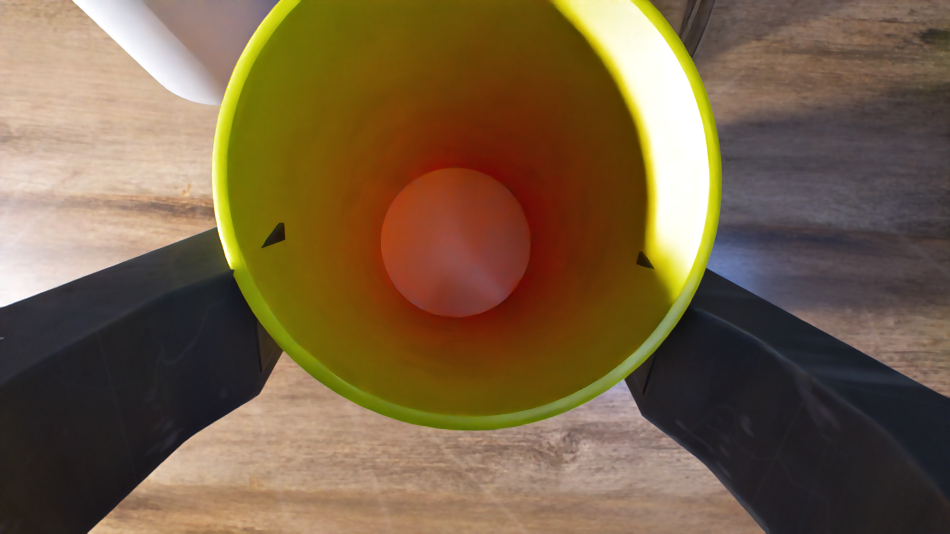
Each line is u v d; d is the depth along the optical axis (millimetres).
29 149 195
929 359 215
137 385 66
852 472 60
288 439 199
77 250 195
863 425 59
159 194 197
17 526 51
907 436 55
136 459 68
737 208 211
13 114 194
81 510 61
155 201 197
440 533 202
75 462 59
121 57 197
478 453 203
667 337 85
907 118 216
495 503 203
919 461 52
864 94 215
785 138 213
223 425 197
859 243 214
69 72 196
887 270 215
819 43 214
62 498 58
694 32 210
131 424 66
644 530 207
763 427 72
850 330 214
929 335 216
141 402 67
